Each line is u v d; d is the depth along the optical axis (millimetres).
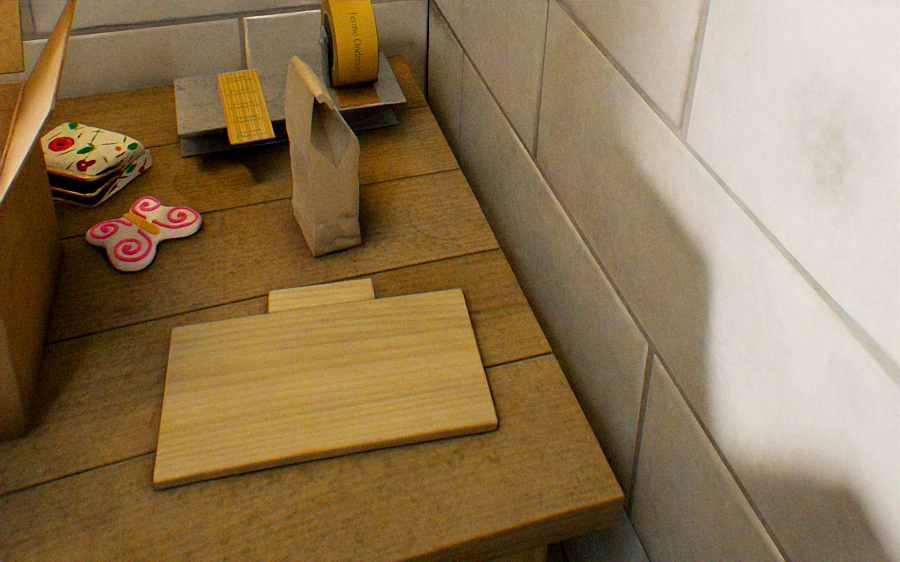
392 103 1094
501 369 831
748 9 561
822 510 564
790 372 573
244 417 771
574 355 916
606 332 832
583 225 853
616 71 751
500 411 793
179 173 1068
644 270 743
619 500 734
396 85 1126
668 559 771
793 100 531
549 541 730
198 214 988
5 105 868
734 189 600
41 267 853
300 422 767
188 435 757
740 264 608
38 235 851
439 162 1095
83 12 1172
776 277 572
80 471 747
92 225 990
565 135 868
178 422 767
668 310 713
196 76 1135
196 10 1214
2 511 720
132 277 924
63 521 712
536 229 978
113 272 930
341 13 1061
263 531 703
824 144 510
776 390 590
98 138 1053
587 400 897
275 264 940
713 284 643
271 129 1035
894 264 474
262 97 1092
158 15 1202
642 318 758
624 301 793
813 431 560
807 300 546
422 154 1108
